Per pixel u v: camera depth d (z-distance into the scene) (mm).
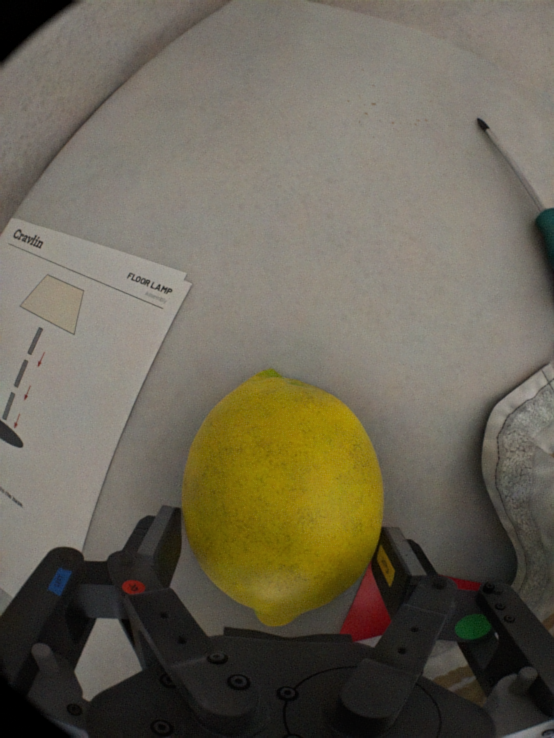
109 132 217
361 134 241
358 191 229
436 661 140
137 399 185
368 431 198
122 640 154
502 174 252
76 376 181
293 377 199
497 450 182
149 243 203
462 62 287
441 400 207
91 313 189
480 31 397
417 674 64
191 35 252
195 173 217
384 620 177
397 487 194
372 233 223
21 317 182
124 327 190
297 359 201
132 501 174
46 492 165
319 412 137
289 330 204
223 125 228
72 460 172
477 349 216
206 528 121
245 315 202
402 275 220
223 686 54
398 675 62
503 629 86
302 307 207
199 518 124
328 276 213
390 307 214
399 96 257
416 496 194
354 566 128
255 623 169
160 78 234
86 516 167
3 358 175
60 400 177
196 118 227
